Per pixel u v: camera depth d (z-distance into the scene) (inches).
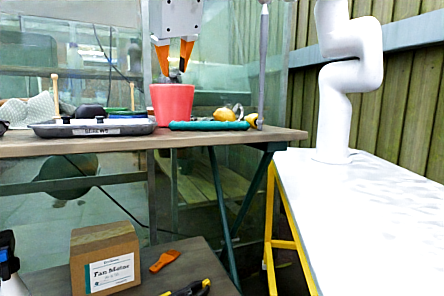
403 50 38.81
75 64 37.00
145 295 25.87
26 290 19.39
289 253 52.87
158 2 15.63
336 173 25.87
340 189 21.06
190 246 34.76
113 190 88.34
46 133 14.67
